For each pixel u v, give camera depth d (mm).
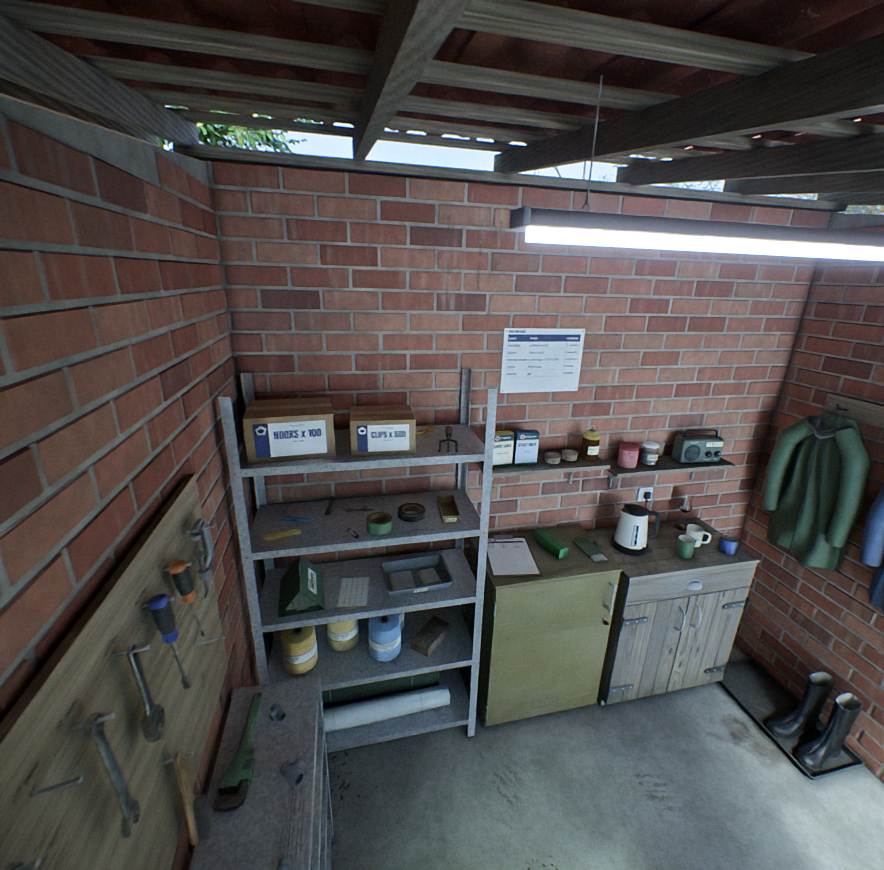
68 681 614
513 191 1803
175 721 963
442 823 1867
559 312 2019
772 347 2356
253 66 1027
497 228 1838
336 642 2056
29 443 608
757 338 2315
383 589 1970
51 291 667
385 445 1667
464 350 1974
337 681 1930
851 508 2031
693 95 824
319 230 1686
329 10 726
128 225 921
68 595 676
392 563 2084
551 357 2077
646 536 2251
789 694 2474
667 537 2407
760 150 1322
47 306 660
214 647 1251
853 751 2175
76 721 627
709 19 646
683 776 2074
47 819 561
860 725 2151
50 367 660
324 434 1608
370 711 2117
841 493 2057
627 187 1914
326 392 1893
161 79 976
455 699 2284
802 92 633
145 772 819
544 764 2107
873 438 2041
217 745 1334
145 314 980
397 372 1936
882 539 1931
